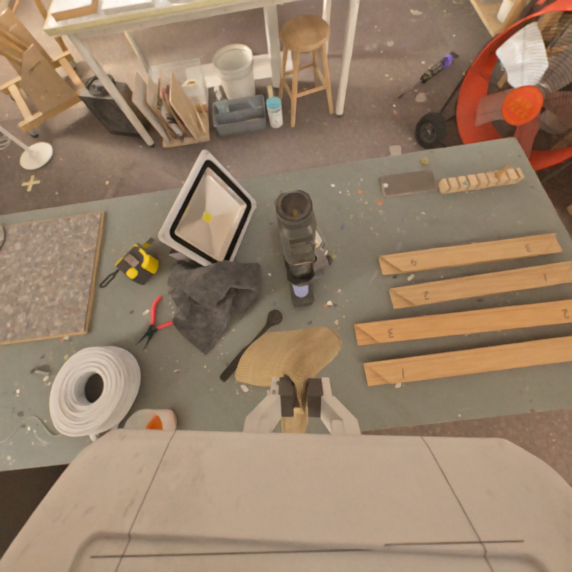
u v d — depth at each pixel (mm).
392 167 664
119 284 621
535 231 577
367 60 1947
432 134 1539
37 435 525
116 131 1869
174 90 1594
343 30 2081
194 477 96
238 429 498
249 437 112
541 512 83
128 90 1661
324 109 1822
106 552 79
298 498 89
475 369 482
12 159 1918
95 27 1149
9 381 566
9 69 2285
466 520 82
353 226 619
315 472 97
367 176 662
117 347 554
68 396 493
